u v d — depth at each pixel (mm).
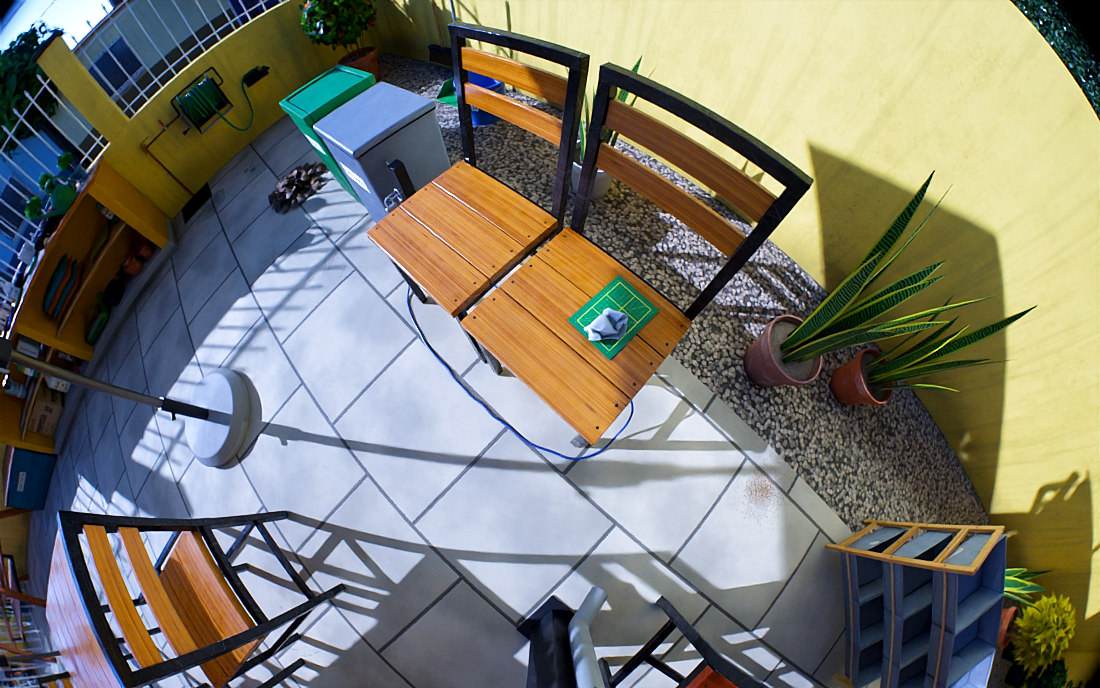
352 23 1315
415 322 1240
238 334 1253
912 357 732
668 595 931
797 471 1036
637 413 1123
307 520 1014
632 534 1002
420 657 871
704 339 1200
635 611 920
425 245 812
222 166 1719
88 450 1045
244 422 1096
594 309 745
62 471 970
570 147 627
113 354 1259
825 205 991
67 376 409
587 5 972
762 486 1028
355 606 922
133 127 904
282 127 1794
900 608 532
